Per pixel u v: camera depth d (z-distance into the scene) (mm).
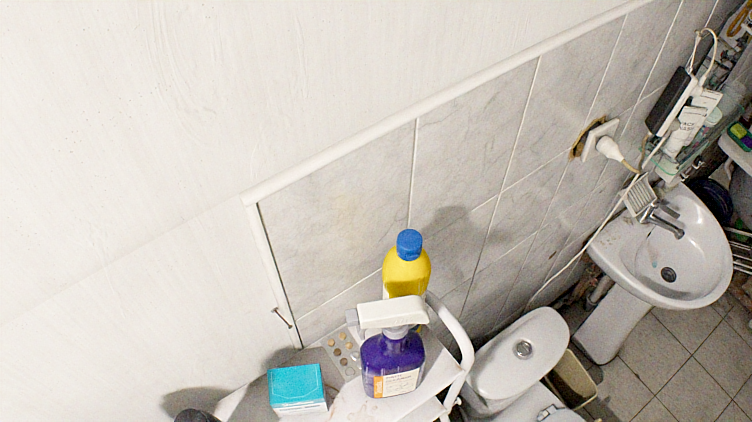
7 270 398
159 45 358
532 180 978
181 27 360
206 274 584
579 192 1238
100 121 369
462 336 796
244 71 424
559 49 696
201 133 441
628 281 1577
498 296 1450
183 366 694
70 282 457
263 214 557
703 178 2803
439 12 516
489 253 1123
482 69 635
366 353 702
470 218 918
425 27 520
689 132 1213
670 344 2298
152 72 370
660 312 2396
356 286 826
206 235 538
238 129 465
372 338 710
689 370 2218
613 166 1278
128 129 391
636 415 2111
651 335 2328
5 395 497
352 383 828
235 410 797
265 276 663
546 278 1701
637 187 1516
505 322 1788
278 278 661
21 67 299
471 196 855
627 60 871
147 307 557
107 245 458
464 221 910
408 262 673
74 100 343
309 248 662
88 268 461
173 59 374
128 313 543
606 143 991
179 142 433
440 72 588
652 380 2200
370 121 575
